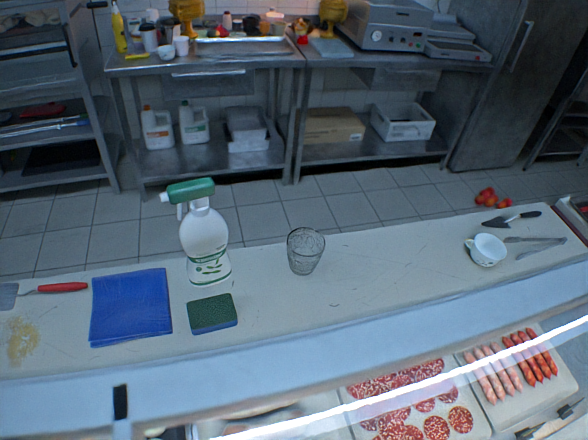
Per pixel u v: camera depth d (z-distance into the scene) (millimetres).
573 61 2229
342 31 2093
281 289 772
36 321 645
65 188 2183
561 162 3115
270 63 1710
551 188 2767
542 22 1859
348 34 2023
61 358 602
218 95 1764
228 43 1810
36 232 1900
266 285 775
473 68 2050
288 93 2595
